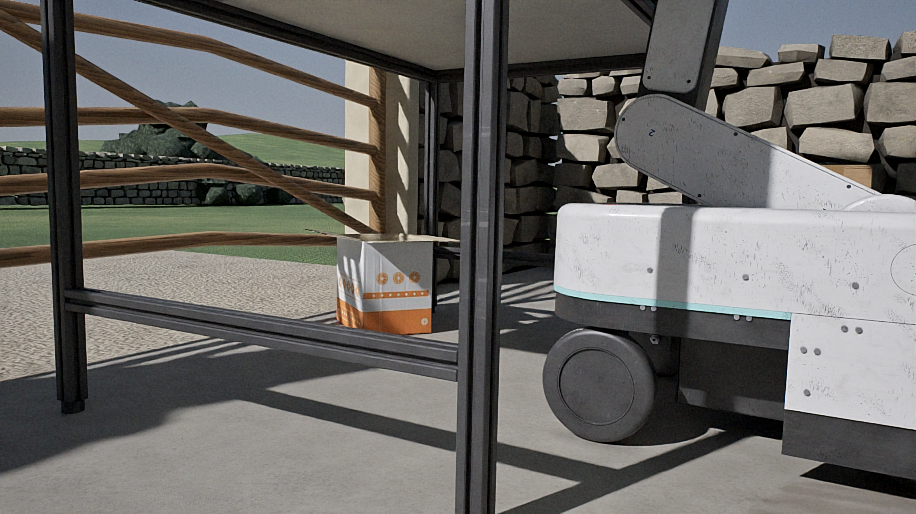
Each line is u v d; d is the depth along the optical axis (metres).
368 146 2.415
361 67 2.568
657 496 0.879
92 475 0.907
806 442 0.895
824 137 2.914
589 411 1.062
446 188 2.802
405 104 2.480
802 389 0.890
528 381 1.403
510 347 1.708
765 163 1.039
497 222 0.730
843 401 0.867
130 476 0.906
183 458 0.970
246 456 0.982
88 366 1.448
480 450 0.738
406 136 2.490
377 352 0.809
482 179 0.710
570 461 0.988
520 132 3.597
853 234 0.850
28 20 1.409
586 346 1.051
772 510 0.847
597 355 1.048
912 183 2.762
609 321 1.018
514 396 1.298
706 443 1.072
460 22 1.479
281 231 6.674
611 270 1.007
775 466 0.986
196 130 1.725
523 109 3.404
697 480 0.931
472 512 0.750
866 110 2.870
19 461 0.948
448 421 1.149
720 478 0.940
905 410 0.834
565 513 0.827
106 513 0.803
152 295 2.421
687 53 1.120
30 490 0.859
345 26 1.537
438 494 0.872
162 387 1.308
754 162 1.046
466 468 0.752
